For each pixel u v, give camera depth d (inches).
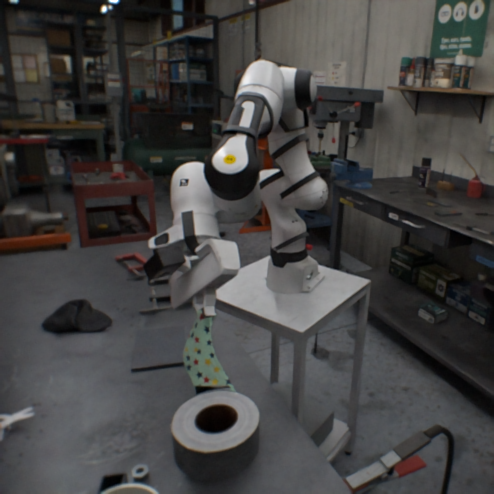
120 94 203.14
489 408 82.11
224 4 250.54
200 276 29.94
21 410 28.40
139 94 409.70
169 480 24.27
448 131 111.13
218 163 29.74
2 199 91.27
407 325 94.05
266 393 32.13
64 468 24.37
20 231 139.32
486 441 73.81
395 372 91.50
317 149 167.74
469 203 94.28
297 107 43.30
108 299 44.14
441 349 85.70
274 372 73.37
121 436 27.08
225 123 199.76
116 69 428.12
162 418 28.89
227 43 235.19
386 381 88.37
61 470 24.22
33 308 41.25
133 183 96.83
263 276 58.72
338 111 120.65
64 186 226.70
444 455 70.34
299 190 49.27
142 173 109.99
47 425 27.37
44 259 52.53
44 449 25.52
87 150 228.48
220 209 33.01
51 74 209.30
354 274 119.04
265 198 52.22
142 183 97.90
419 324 94.79
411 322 95.43
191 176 32.98
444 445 72.46
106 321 39.74
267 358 93.36
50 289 45.23
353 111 123.34
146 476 24.22
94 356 34.83
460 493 63.36
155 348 36.11
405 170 126.81
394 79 125.94
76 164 114.96
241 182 29.96
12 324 38.28
